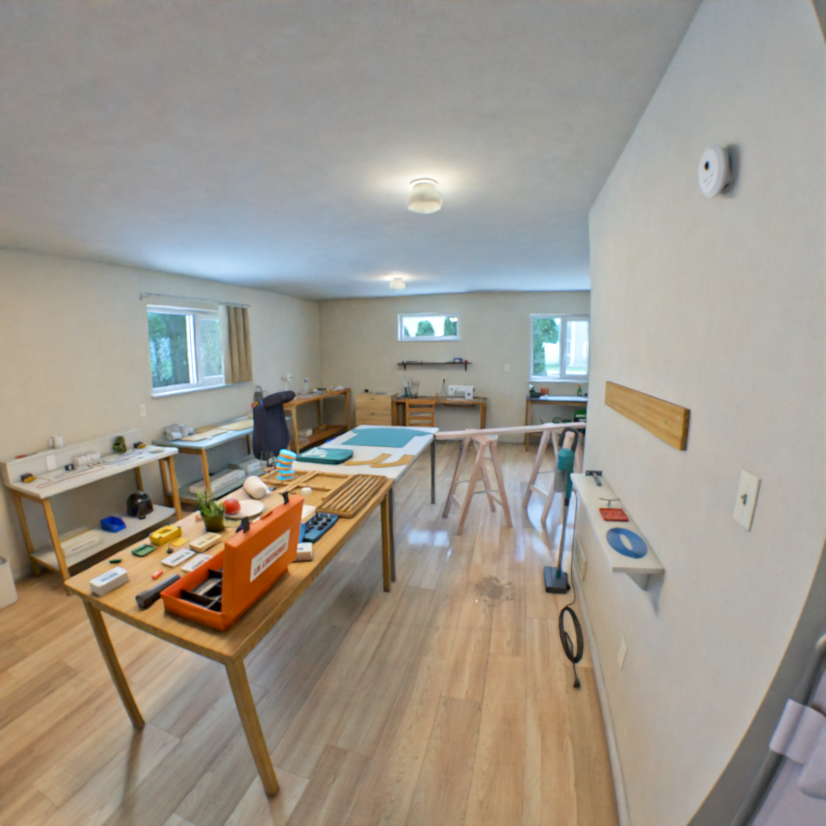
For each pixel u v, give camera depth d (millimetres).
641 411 1294
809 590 429
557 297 5510
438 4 699
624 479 1521
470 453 5549
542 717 1351
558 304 5524
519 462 5032
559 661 1662
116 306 2933
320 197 1984
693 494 891
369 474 2264
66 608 1916
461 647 1825
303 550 1358
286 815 963
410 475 4642
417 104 1148
